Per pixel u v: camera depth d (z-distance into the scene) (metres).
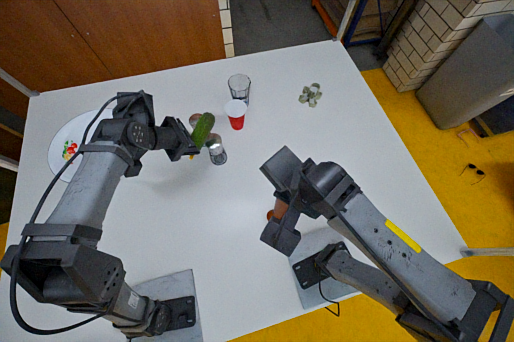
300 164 0.378
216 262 0.665
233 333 0.595
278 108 0.901
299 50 1.042
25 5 0.791
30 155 0.793
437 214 0.739
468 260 1.493
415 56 1.822
